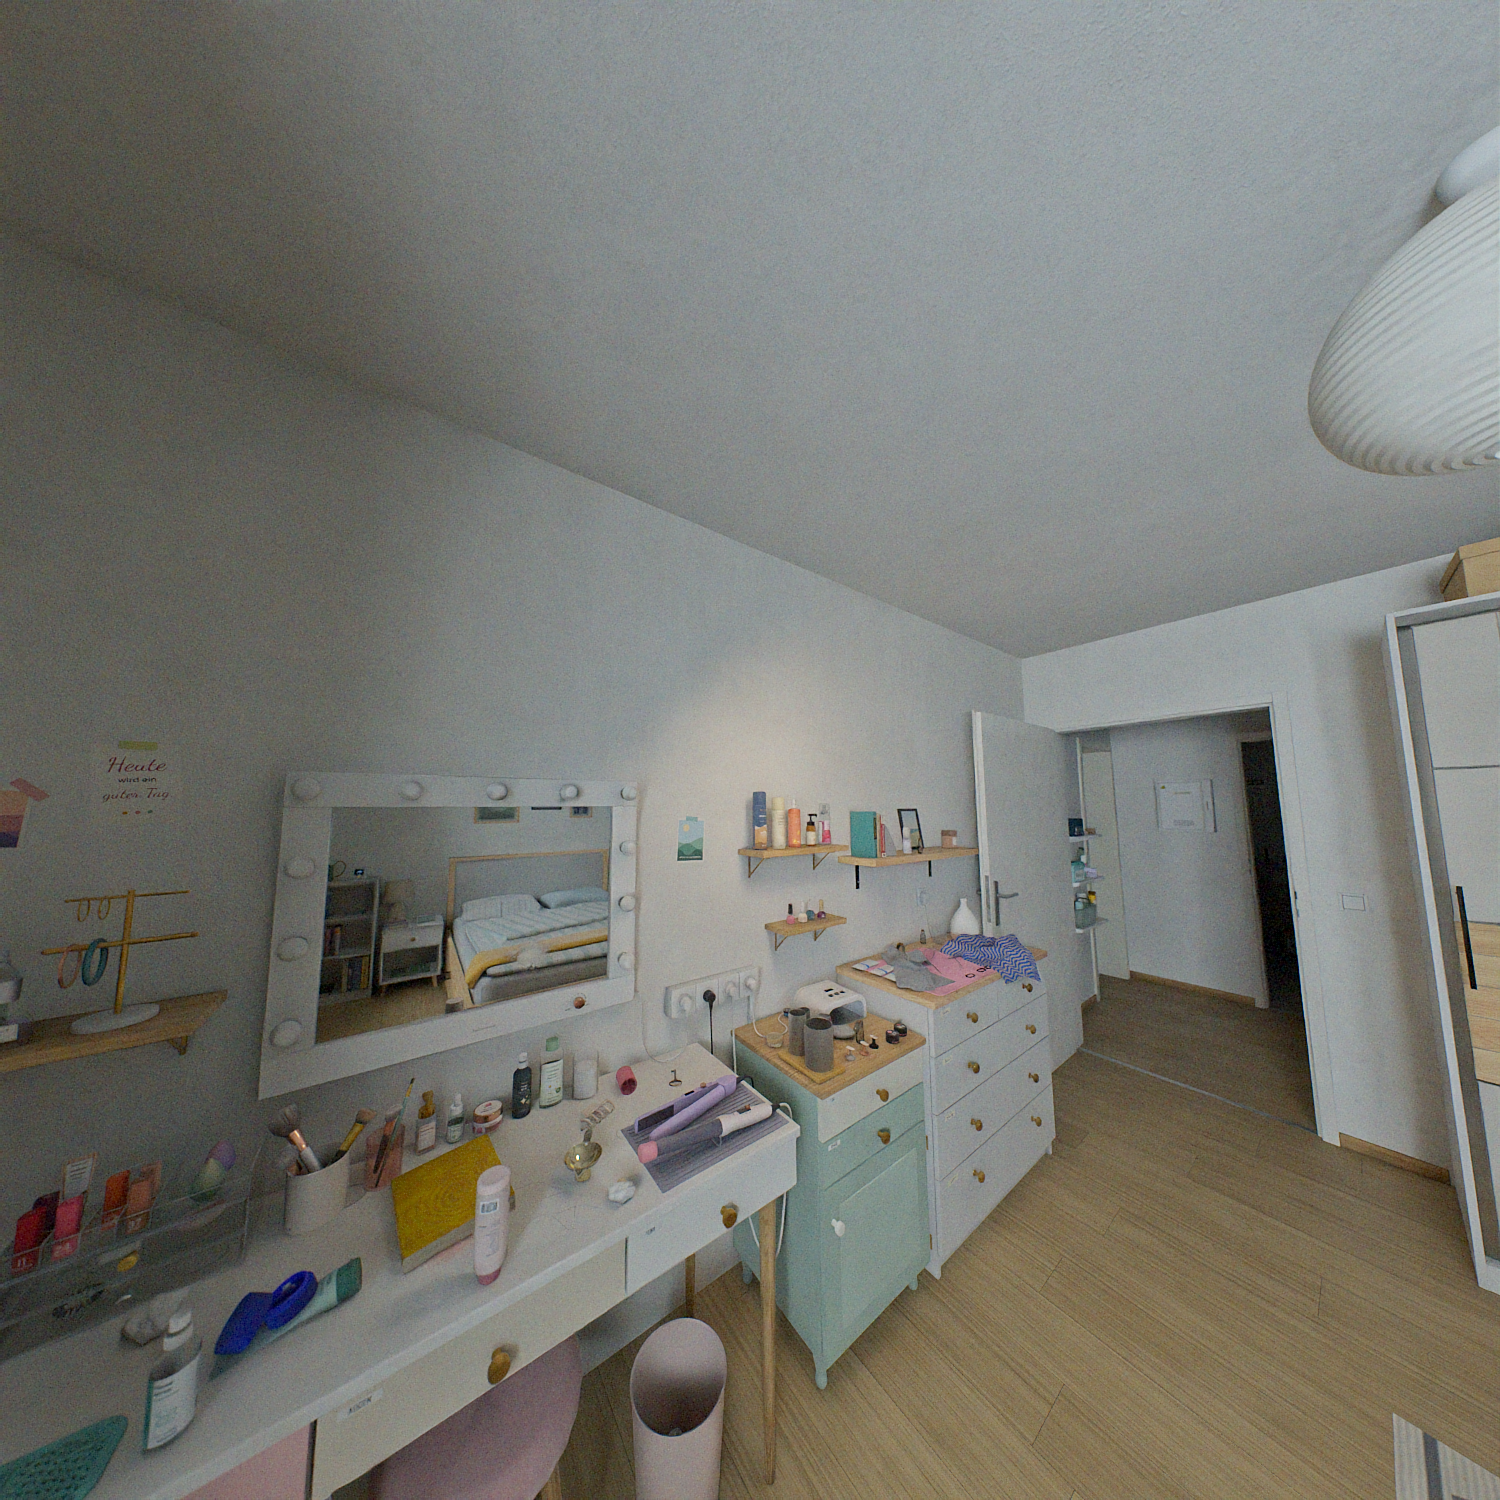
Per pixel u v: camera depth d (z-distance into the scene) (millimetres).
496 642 1223
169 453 902
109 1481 509
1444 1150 1812
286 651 979
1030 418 1202
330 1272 700
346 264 853
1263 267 868
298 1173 809
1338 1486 1006
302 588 1002
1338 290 908
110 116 669
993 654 2938
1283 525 1671
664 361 1042
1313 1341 1277
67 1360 621
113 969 815
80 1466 517
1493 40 611
